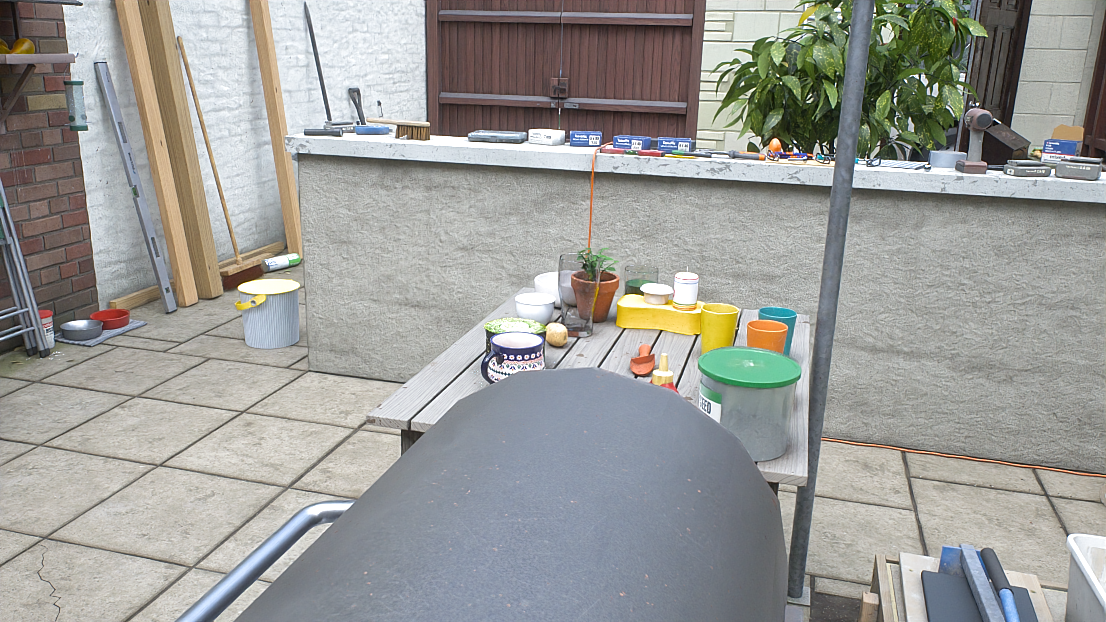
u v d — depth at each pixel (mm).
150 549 2410
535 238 3312
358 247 3521
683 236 3160
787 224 3054
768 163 2993
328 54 6176
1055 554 2501
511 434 773
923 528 2620
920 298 3000
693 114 7227
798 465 1349
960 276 2948
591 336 1920
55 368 3682
